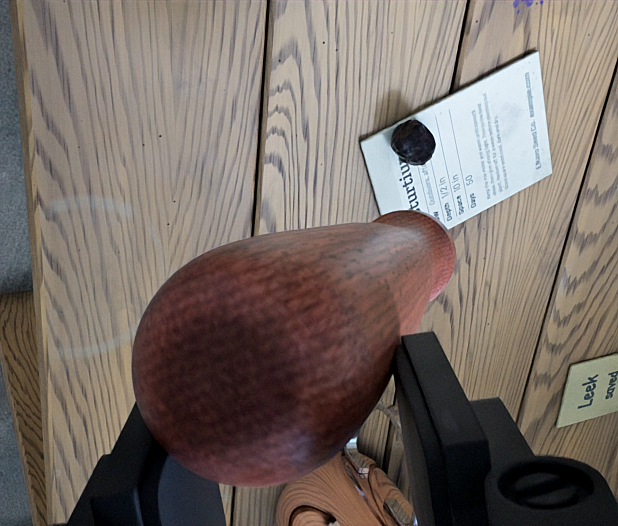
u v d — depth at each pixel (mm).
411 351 119
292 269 99
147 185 400
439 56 436
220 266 99
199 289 97
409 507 506
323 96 418
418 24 422
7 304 1217
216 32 379
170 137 393
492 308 545
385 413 497
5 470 1396
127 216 404
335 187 448
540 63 465
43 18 346
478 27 437
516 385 594
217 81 390
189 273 101
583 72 481
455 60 443
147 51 370
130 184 396
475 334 550
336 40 407
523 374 591
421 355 117
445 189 476
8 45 1084
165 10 365
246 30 384
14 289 1247
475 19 434
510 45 451
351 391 98
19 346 1124
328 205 451
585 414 639
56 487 465
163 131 391
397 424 486
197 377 94
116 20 358
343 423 99
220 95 394
